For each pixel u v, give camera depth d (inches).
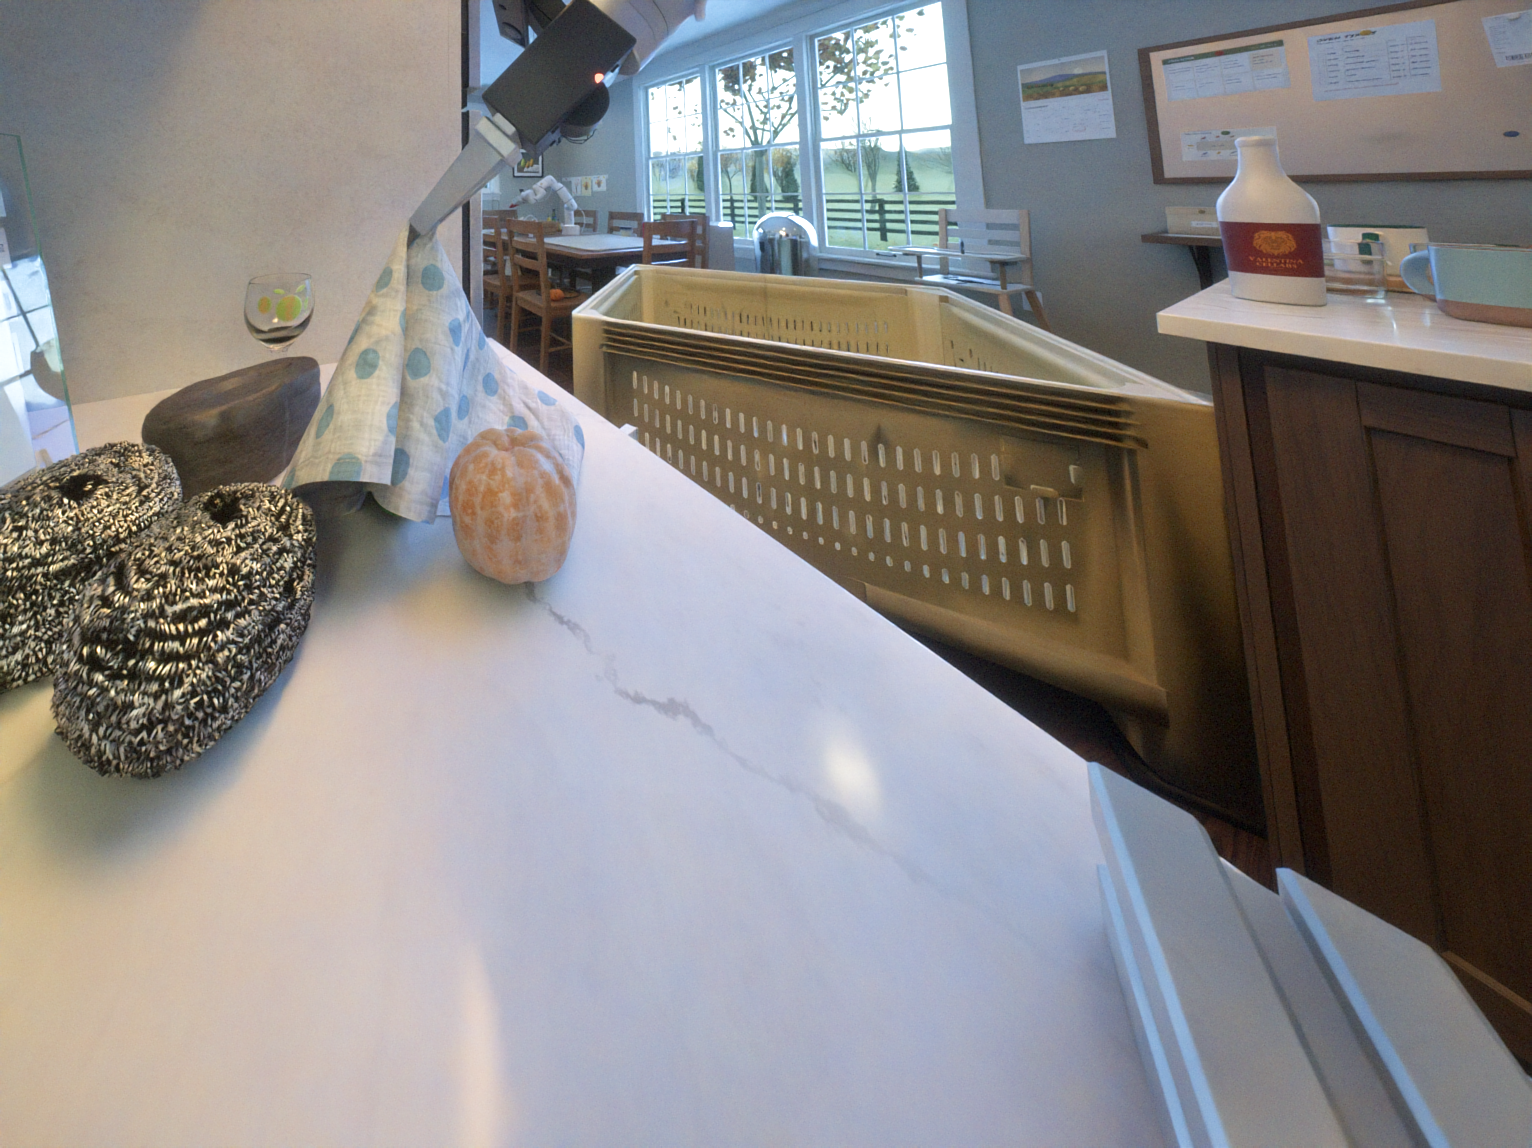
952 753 5.48
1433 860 19.53
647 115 205.47
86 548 6.73
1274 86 72.11
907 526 37.00
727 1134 3.27
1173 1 80.85
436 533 9.12
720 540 8.88
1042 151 94.62
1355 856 20.82
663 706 6.01
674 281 85.75
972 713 5.90
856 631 7.02
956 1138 3.25
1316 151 69.06
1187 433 29.87
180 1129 3.30
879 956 4.03
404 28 21.05
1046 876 4.49
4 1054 3.60
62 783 5.26
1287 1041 2.85
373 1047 3.62
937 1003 3.80
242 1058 3.57
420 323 9.72
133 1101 3.41
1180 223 76.15
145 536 6.73
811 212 136.04
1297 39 70.55
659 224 93.42
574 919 4.25
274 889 4.44
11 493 7.19
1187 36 79.51
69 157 15.43
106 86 16.02
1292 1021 2.93
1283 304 26.87
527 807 5.03
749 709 5.97
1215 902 3.40
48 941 4.14
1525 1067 18.20
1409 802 19.85
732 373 44.18
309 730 5.77
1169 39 81.14
